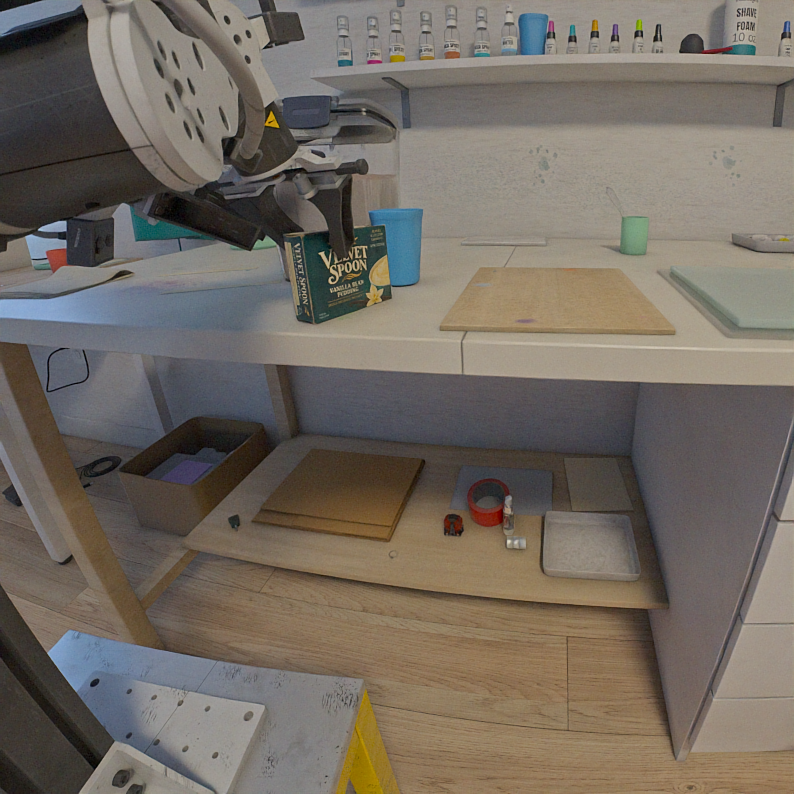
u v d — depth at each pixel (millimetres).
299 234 371
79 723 210
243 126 286
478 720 666
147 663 348
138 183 113
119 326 394
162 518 1026
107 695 306
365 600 897
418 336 362
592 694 705
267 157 308
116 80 92
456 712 678
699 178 938
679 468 721
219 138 147
